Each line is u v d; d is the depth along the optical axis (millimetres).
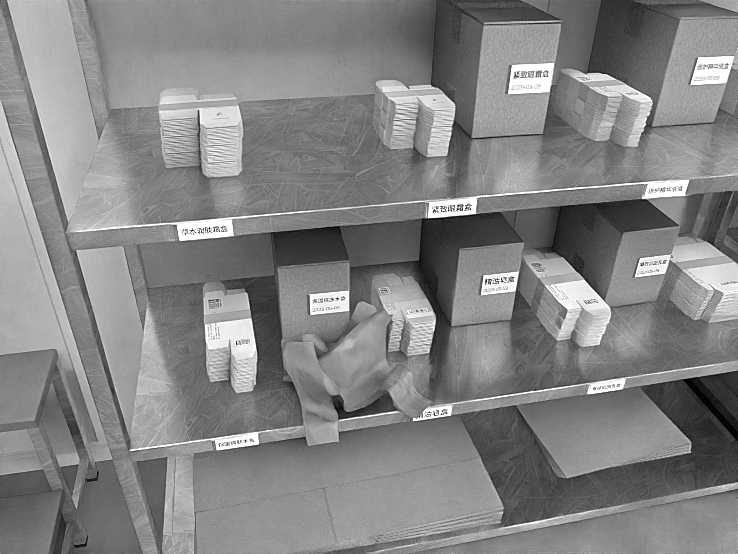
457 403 1193
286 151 1082
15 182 1324
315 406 1169
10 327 1509
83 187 958
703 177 1021
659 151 1108
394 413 1171
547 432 1685
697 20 1105
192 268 1525
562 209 1572
